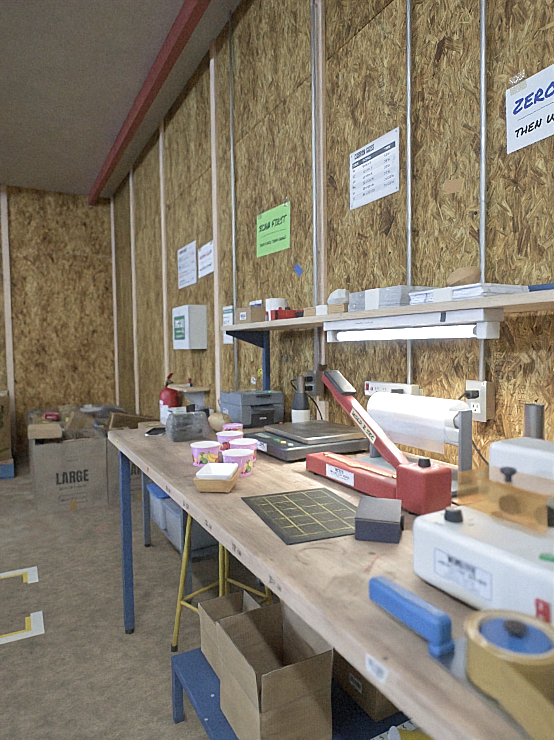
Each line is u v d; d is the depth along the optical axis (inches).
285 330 96.33
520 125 50.95
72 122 166.53
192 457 59.72
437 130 60.86
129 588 85.46
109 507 154.51
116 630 87.00
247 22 106.33
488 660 19.63
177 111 150.94
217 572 109.00
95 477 154.88
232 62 112.66
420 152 63.48
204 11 104.69
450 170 59.31
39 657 79.56
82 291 246.42
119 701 69.42
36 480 147.00
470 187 56.85
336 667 59.95
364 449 65.01
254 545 35.42
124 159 200.04
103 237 250.17
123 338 235.18
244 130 109.51
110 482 157.14
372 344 73.29
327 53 80.73
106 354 252.96
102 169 206.94
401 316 50.71
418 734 47.60
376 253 71.77
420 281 64.30
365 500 39.47
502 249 53.45
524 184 50.90
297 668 48.09
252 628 57.59
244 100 108.98
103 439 155.67
